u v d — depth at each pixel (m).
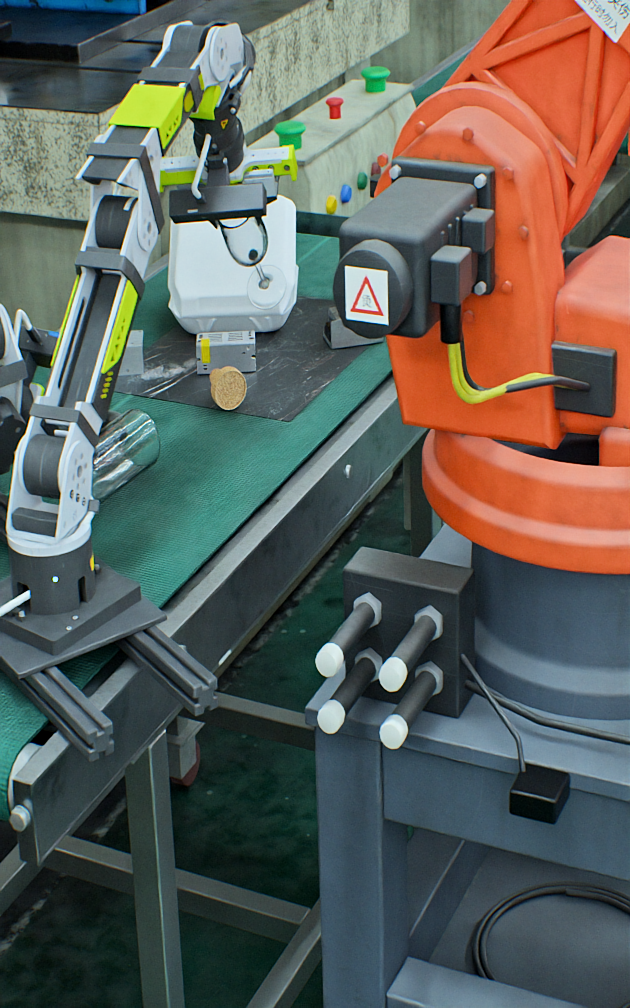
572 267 2.274
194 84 2.107
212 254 2.786
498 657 2.293
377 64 5.463
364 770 2.285
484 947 2.593
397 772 2.268
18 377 2.063
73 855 2.836
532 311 2.124
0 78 3.200
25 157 3.048
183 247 2.795
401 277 1.916
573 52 2.163
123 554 2.184
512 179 2.082
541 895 2.698
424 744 2.221
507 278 2.124
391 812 2.293
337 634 2.169
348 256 1.930
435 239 1.961
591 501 2.111
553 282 2.144
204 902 2.741
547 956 2.582
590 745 2.183
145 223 2.032
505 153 2.086
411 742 2.229
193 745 3.317
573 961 2.570
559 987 2.524
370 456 2.508
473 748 2.192
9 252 3.278
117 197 2.043
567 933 2.624
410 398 2.234
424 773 2.250
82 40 3.283
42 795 1.805
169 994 2.200
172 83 2.107
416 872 2.617
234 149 2.257
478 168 2.076
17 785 1.791
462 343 2.018
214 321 2.769
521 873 2.750
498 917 2.654
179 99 2.077
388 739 2.132
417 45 5.386
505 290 2.122
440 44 5.352
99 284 2.059
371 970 2.387
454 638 2.208
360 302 1.940
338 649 2.143
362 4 3.904
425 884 2.592
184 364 2.698
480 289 2.107
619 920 2.643
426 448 2.349
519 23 2.182
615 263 2.222
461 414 2.210
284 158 2.280
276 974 2.571
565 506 2.124
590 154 2.181
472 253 2.071
